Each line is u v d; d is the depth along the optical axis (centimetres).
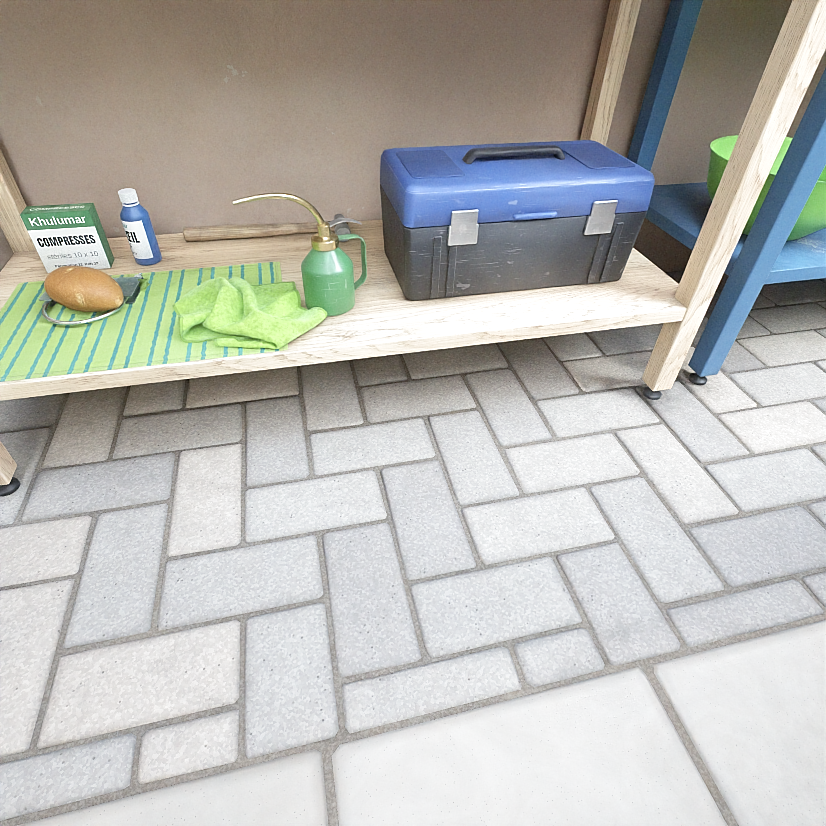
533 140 108.6
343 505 78.5
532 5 93.1
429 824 50.3
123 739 55.0
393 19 89.8
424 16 90.5
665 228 104.0
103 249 88.3
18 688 58.3
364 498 79.6
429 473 83.7
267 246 98.5
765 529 77.1
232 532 74.6
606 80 98.3
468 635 64.1
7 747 54.1
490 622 65.4
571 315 82.4
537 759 54.5
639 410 96.4
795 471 85.9
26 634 62.9
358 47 91.2
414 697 58.7
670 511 79.7
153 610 66.0
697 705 58.8
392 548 73.3
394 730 56.5
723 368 107.1
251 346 73.0
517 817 50.8
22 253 93.9
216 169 98.6
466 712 57.9
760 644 64.2
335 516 76.9
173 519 76.0
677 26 94.1
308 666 60.9
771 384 103.4
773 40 106.8
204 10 83.4
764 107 67.0
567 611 66.7
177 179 98.2
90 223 85.2
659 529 76.6
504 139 107.2
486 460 86.1
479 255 81.2
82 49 83.0
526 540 74.5
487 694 59.2
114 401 94.9
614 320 83.1
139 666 60.4
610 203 79.7
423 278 81.8
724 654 63.1
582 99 105.6
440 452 87.6
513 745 55.4
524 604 67.3
